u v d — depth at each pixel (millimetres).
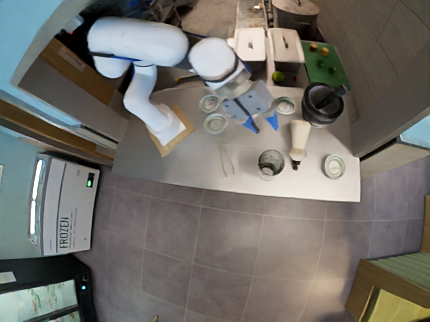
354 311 726
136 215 1760
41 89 351
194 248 1505
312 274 1143
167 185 1737
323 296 1035
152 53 228
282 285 1197
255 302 1215
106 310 1570
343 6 440
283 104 615
